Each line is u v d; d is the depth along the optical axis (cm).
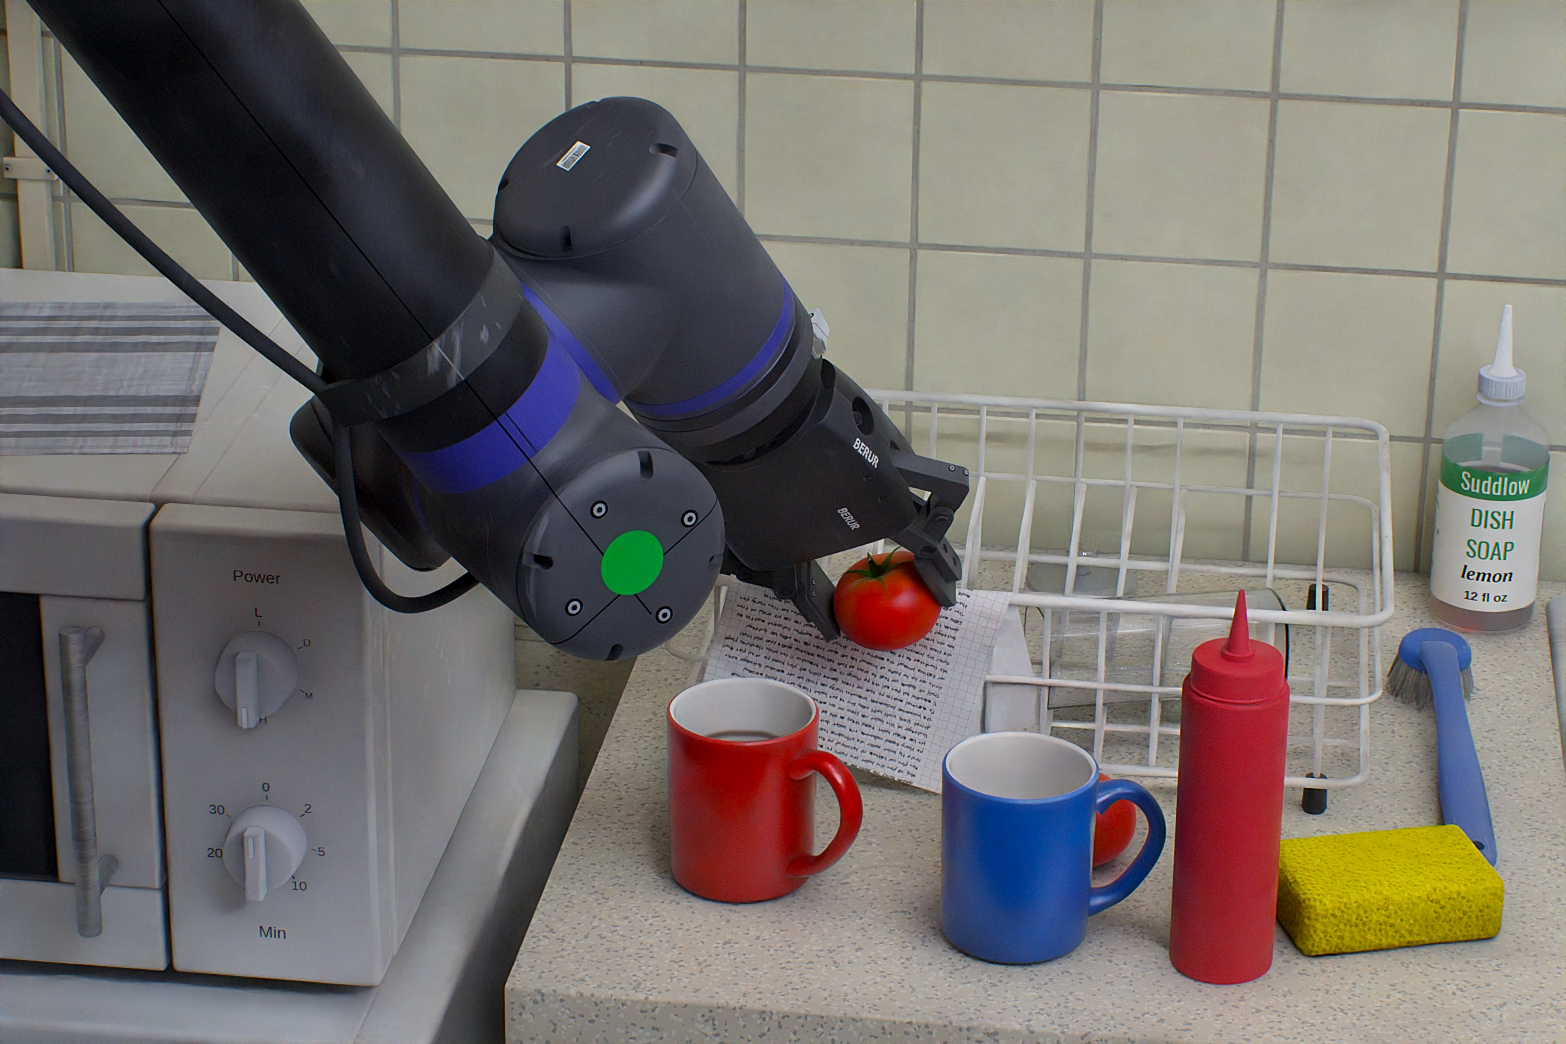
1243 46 229.9
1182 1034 188.6
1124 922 199.0
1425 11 227.7
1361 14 228.2
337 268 157.8
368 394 162.3
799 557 198.1
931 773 210.6
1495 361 228.8
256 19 152.3
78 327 214.9
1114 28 230.5
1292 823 209.5
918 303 239.0
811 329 188.6
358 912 197.1
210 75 151.8
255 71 152.6
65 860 198.1
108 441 199.2
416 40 236.6
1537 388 235.8
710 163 237.1
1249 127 231.8
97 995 200.6
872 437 193.0
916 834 207.7
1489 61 228.3
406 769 201.2
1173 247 235.4
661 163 177.6
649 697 223.0
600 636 166.9
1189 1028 189.2
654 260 178.4
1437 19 227.8
